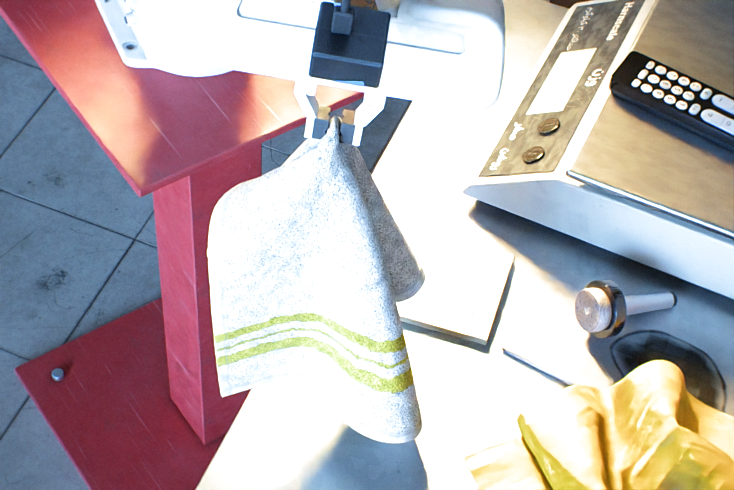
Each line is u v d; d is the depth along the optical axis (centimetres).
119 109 151.3
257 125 151.1
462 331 126.0
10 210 241.9
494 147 136.8
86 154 250.9
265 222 98.2
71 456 211.8
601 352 126.5
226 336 107.6
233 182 173.7
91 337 225.3
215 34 90.8
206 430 211.6
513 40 150.9
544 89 140.5
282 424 119.8
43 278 233.4
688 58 136.5
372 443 119.2
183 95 153.2
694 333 128.4
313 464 117.6
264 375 114.9
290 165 96.6
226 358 110.4
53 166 248.7
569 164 127.1
